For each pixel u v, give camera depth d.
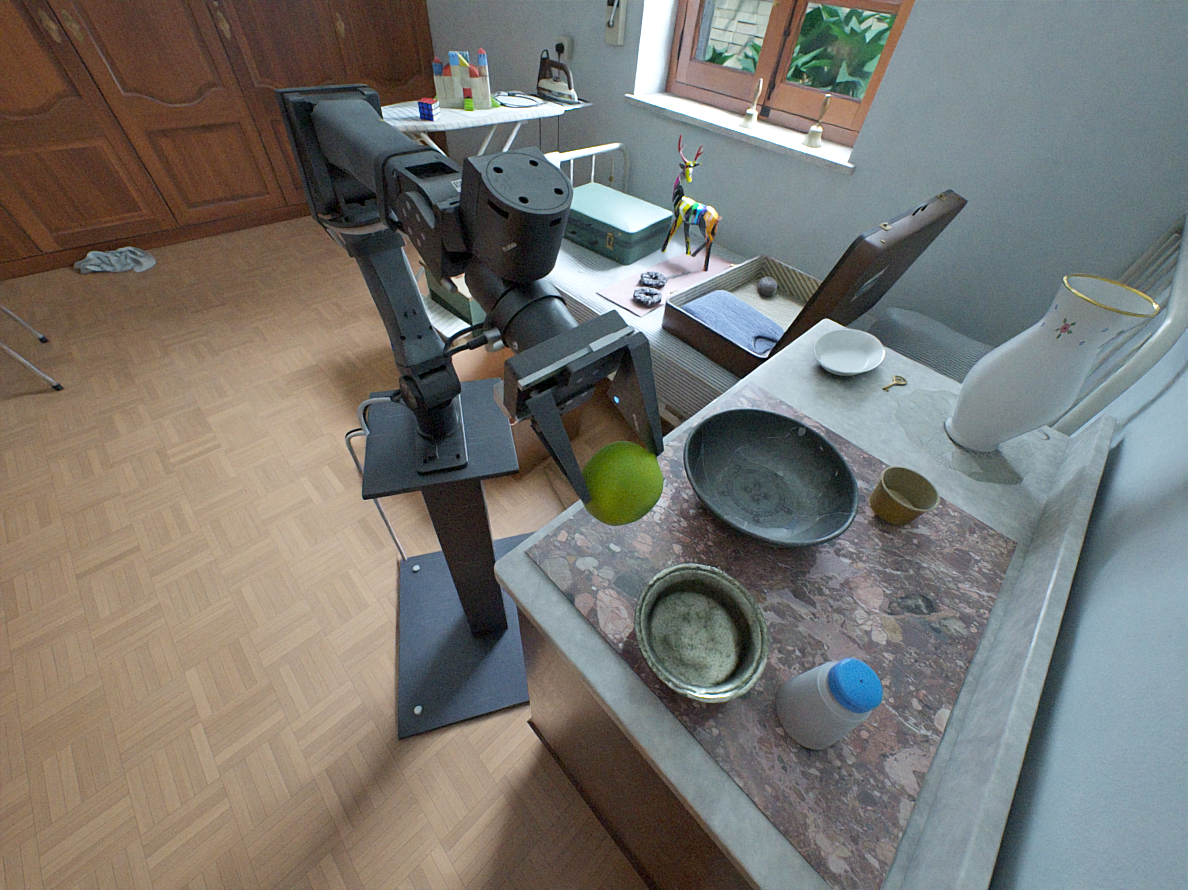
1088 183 1.263
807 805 0.400
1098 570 0.516
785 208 1.875
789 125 1.916
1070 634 0.480
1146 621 0.402
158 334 2.098
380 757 1.101
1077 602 0.508
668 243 1.949
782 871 0.371
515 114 1.907
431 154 0.392
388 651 1.263
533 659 0.683
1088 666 0.425
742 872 0.379
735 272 1.727
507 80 2.656
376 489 0.663
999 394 0.645
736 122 1.925
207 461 1.643
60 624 1.243
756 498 0.607
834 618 0.518
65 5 1.968
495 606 1.189
